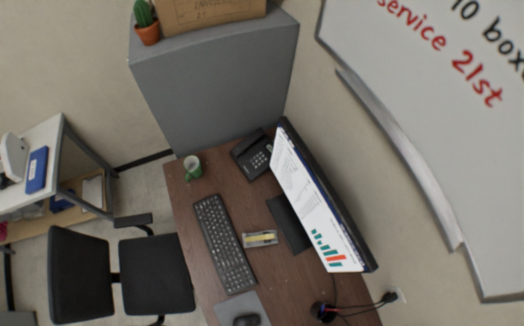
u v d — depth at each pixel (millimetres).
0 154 769
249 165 1048
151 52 639
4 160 771
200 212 950
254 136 1054
